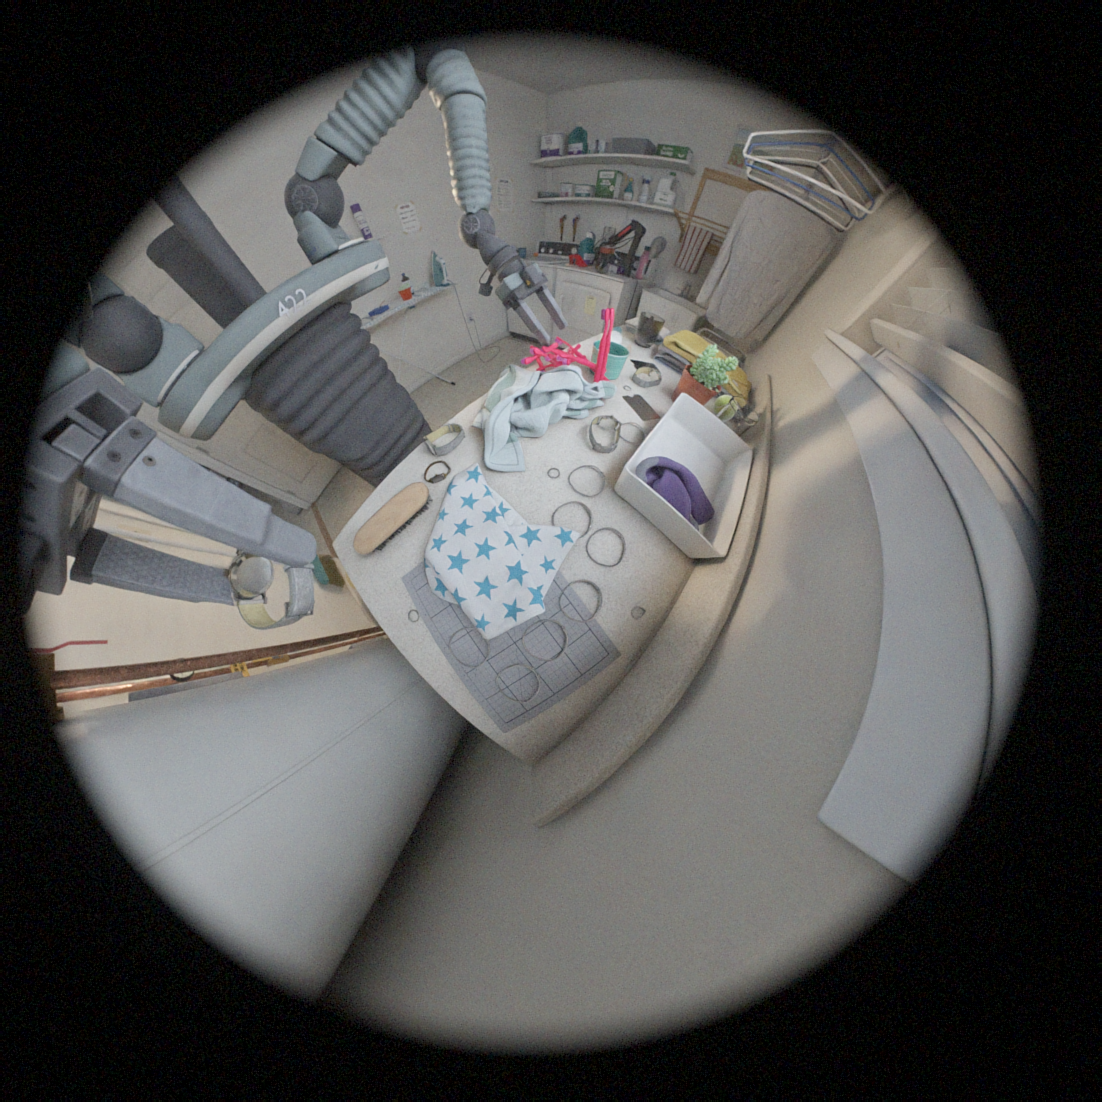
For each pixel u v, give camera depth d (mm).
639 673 219
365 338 253
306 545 81
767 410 265
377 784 148
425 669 247
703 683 148
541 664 247
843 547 73
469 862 96
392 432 418
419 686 398
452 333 1417
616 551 285
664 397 374
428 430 536
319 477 1261
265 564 82
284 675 184
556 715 230
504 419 288
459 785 304
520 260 175
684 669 162
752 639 129
